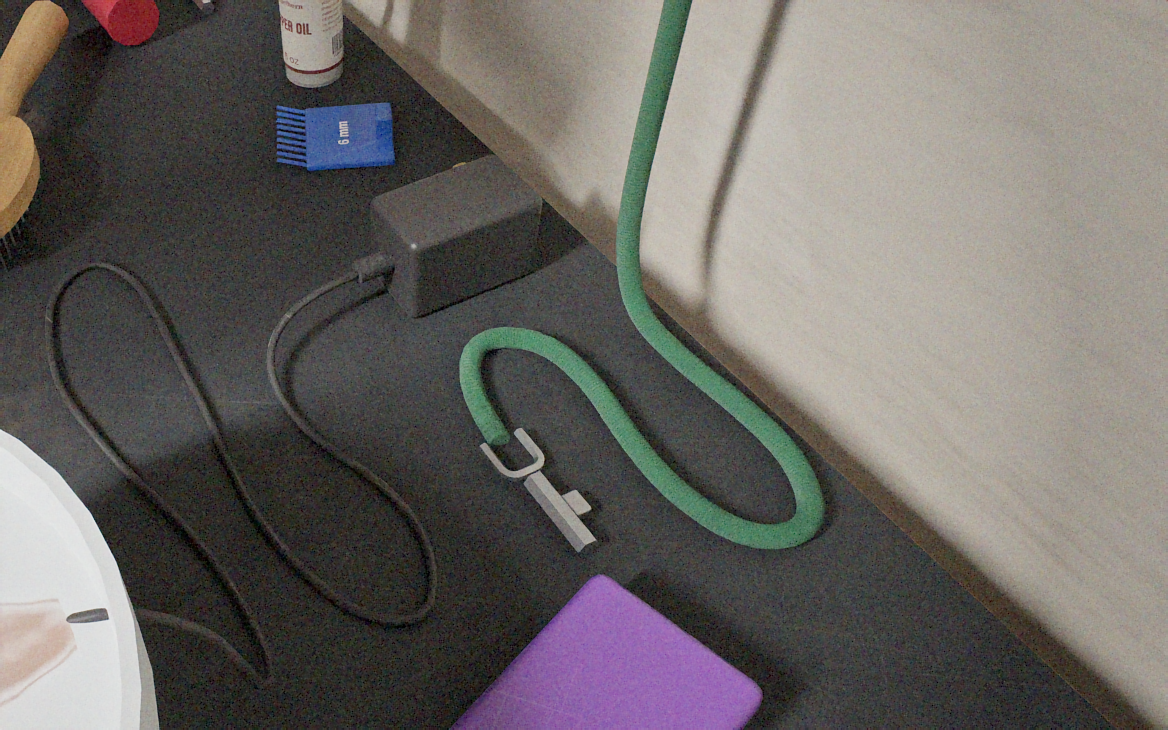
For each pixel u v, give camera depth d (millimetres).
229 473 401
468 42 587
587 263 465
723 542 363
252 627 353
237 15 648
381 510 386
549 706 303
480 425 403
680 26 341
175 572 376
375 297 463
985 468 365
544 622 349
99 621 243
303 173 531
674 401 407
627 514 374
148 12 618
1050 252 314
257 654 351
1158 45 267
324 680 342
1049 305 320
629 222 403
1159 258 285
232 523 388
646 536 367
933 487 390
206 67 610
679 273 485
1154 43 267
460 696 334
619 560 362
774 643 336
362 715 333
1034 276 321
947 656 327
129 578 376
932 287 358
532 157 568
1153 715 339
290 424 418
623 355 426
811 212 396
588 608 322
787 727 317
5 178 497
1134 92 276
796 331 427
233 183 531
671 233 480
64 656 239
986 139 319
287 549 374
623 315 441
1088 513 334
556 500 371
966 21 312
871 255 377
